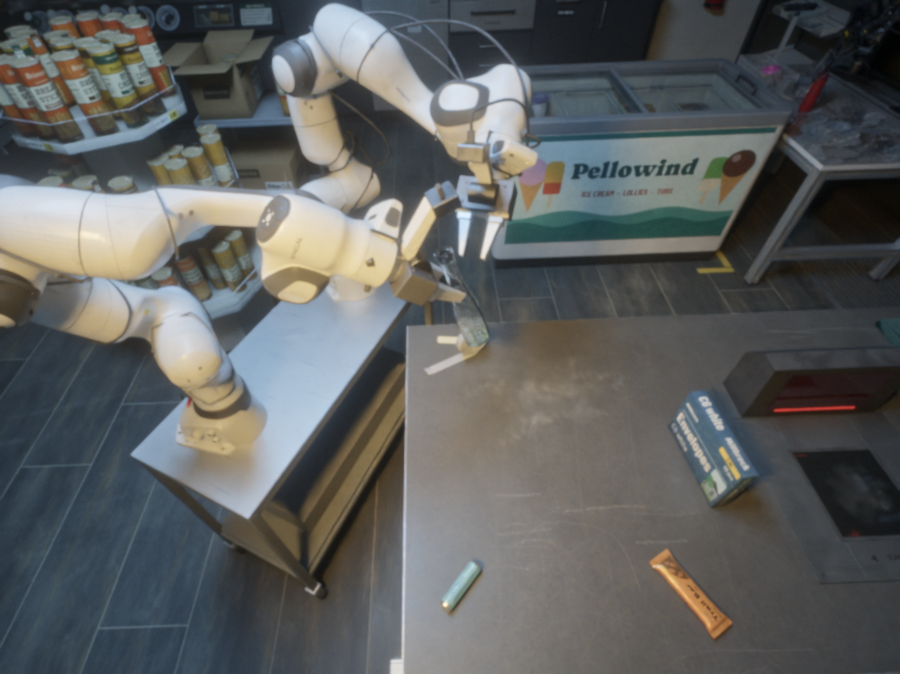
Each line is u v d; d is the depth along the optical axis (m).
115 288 0.789
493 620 0.715
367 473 1.654
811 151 2.084
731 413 0.947
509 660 0.680
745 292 2.503
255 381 1.269
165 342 0.853
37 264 0.579
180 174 1.671
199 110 2.364
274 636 1.503
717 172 2.238
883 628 0.693
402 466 1.886
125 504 1.813
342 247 0.622
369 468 1.667
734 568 0.754
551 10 3.430
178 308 0.905
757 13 4.034
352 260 0.640
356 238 0.634
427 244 2.868
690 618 0.709
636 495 0.839
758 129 2.084
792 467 0.866
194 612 1.556
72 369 2.280
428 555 0.781
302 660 1.457
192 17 3.369
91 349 2.366
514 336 1.104
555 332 1.109
